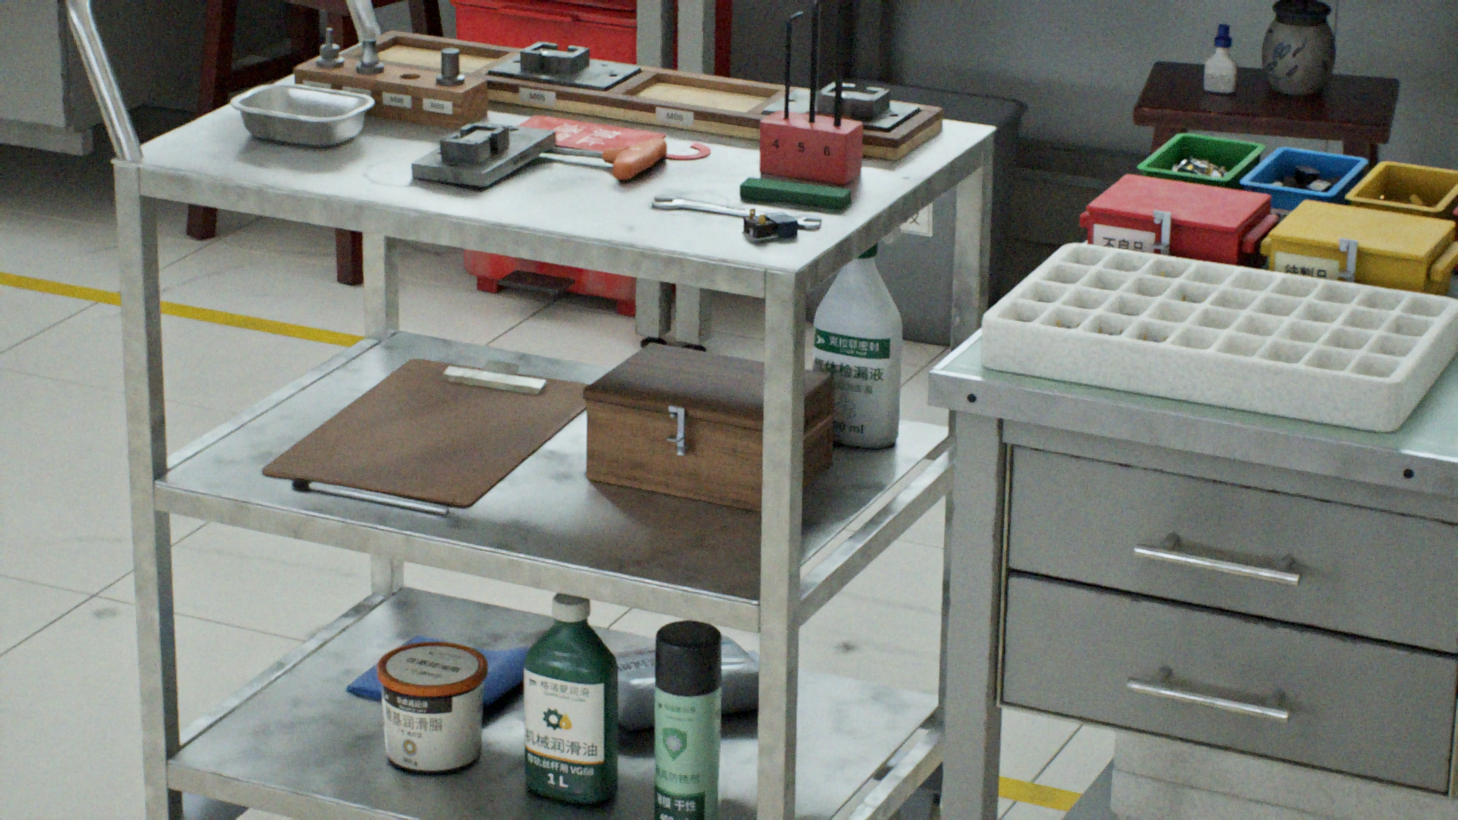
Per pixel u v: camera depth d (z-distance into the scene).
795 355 3.225
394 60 3.749
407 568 4.576
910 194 3.417
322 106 3.566
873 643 4.387
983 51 5.735
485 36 5.369
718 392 3.537
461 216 3.318
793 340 3.216
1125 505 3.095
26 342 5.318
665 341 5.336
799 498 3.288
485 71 3.679
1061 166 5.667
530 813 3.577
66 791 4.001
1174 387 3.041
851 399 3.651
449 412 3.739
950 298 5.315
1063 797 4.017
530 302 5.506
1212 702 3.070
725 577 3.367
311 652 3.930
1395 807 3.349
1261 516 3.045
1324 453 2.970
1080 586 3.145
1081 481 3.105
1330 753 3.088
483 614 4.012
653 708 3.729
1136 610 3.123
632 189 3.397
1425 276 3.212
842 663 4.333
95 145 6.220
